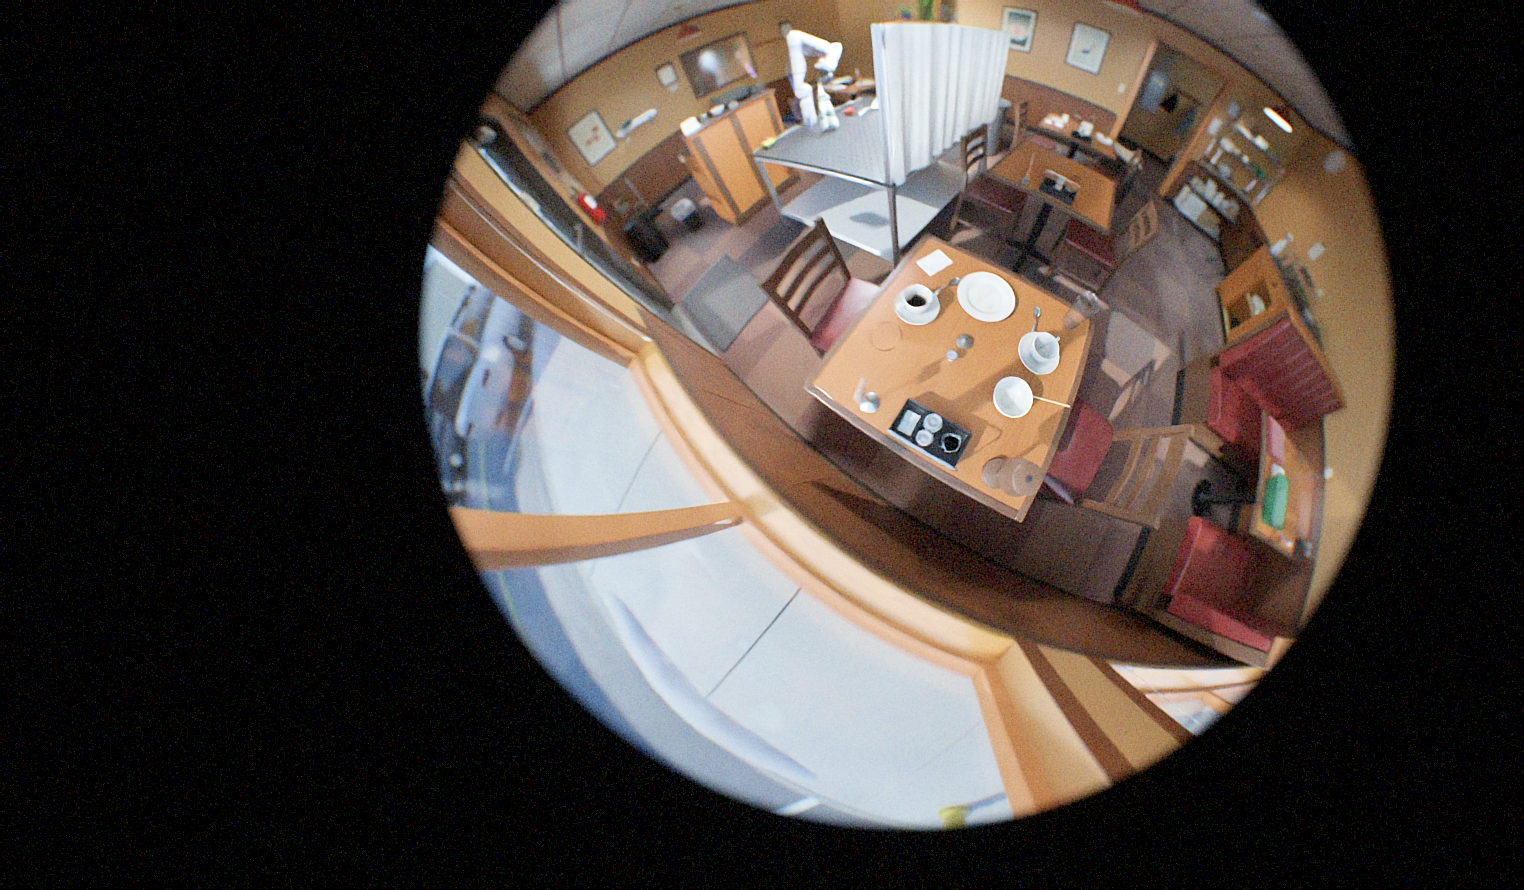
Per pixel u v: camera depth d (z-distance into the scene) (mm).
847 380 760
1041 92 2520
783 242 2060
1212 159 1584
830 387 751
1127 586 817
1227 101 904
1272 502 351
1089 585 936
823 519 576
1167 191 2427
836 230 1766
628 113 1480
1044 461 643
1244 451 789
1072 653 312
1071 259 1932
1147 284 1839
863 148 1301
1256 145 921
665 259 2120
